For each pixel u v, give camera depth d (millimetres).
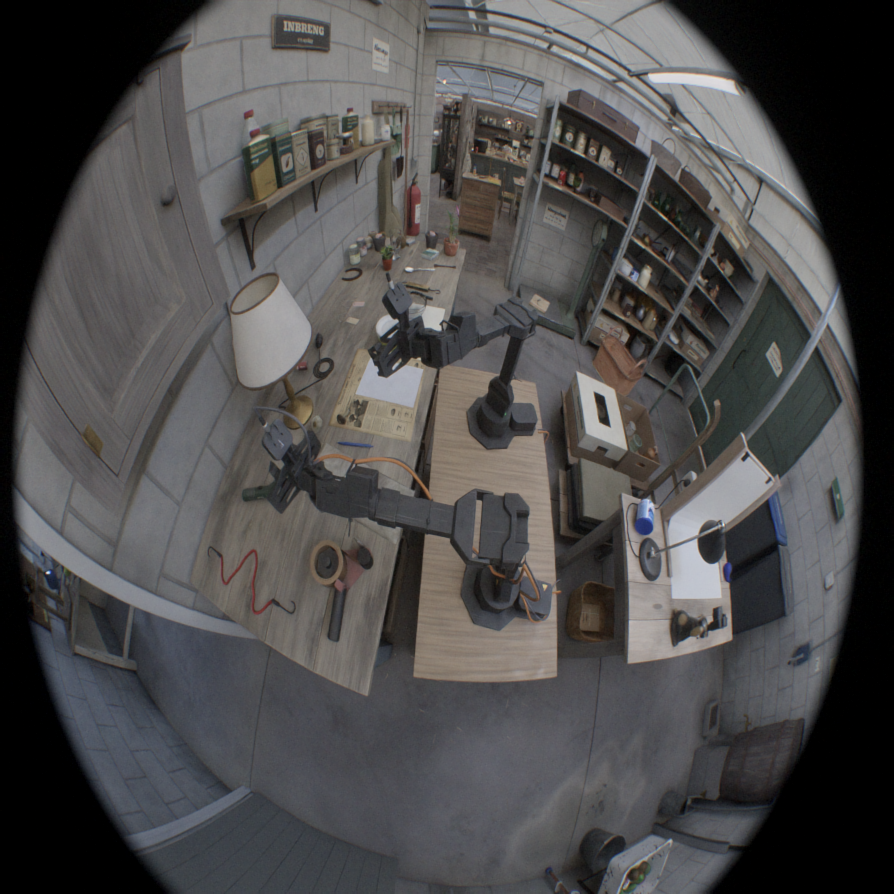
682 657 1279
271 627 591
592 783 964
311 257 1027
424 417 925
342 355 1029
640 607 778
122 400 216
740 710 671
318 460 438
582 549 1301
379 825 863
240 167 429
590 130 1308
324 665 576
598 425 1605
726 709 865
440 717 1198
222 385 687
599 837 669
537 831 849
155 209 160
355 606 653
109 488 196
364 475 410
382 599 669
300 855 520
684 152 865
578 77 936
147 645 926
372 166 1264
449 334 475
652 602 785
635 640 724
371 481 409
